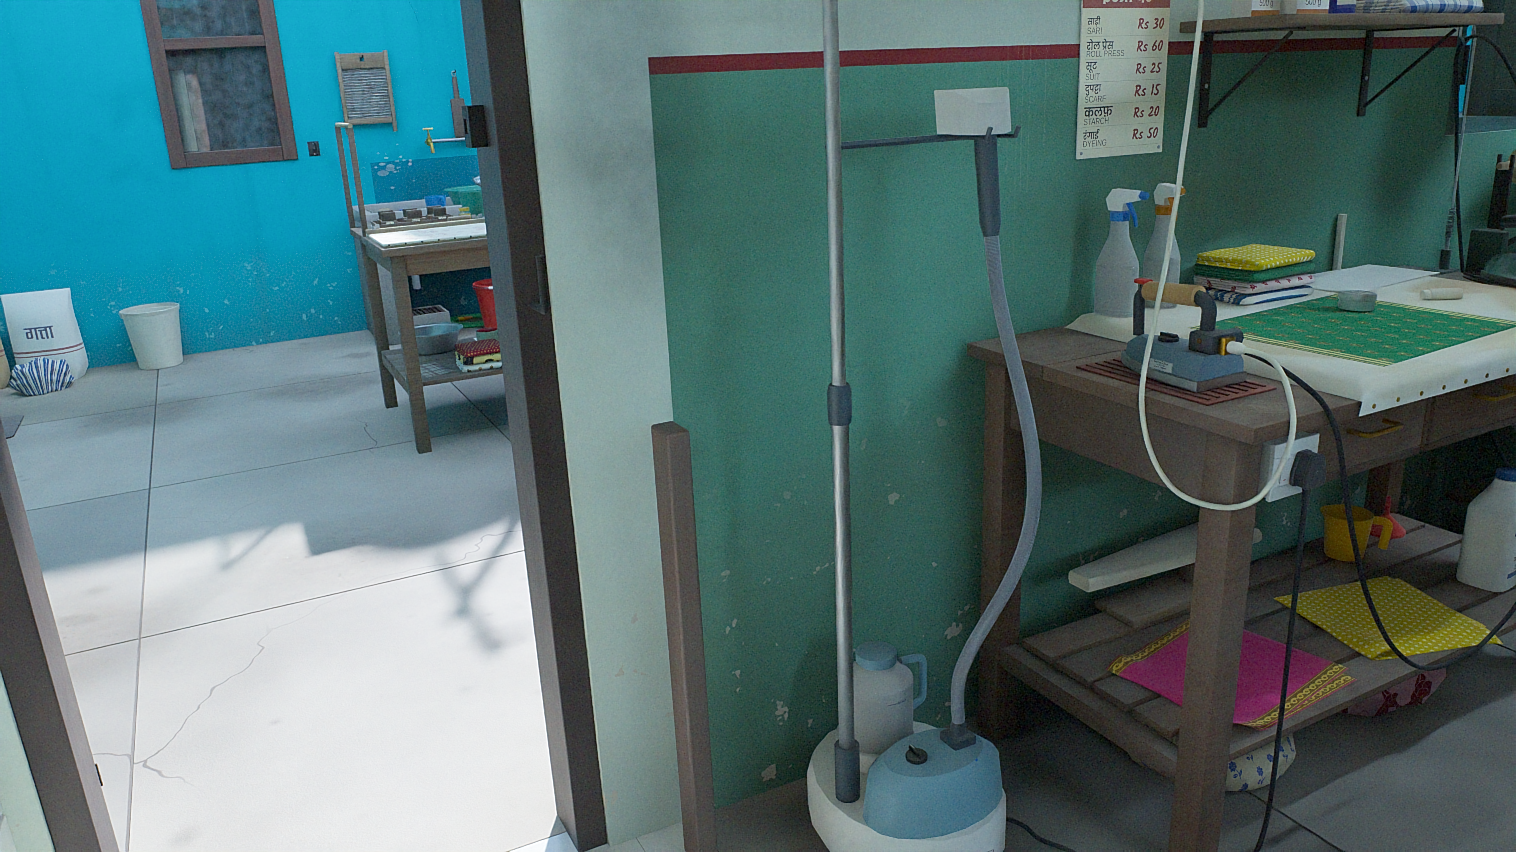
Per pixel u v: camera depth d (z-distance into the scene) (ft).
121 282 18.737
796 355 6.037
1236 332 5.332
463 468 12.838
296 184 19.643
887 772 5.678
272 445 14.044
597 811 6.233
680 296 5.622
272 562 10.440
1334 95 7.543
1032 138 6.413
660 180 5.412
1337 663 6.493
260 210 19.476
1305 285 6.898
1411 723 7.068
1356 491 8.867
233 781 7.055
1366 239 8.106
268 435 14.479
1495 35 7.955
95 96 17.868
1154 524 7.790
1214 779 5.545
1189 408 5.081
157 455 13.856
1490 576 7.172
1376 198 8.041
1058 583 7.480
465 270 21.450
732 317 5.792
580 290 5.366
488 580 9.847
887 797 5.605
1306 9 6.512
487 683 8.121
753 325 5.863
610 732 6.099
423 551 10.540
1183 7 6.701
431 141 20.062
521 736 7.430
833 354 5.198
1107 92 6.569
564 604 5.799
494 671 8.287
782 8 5.480
